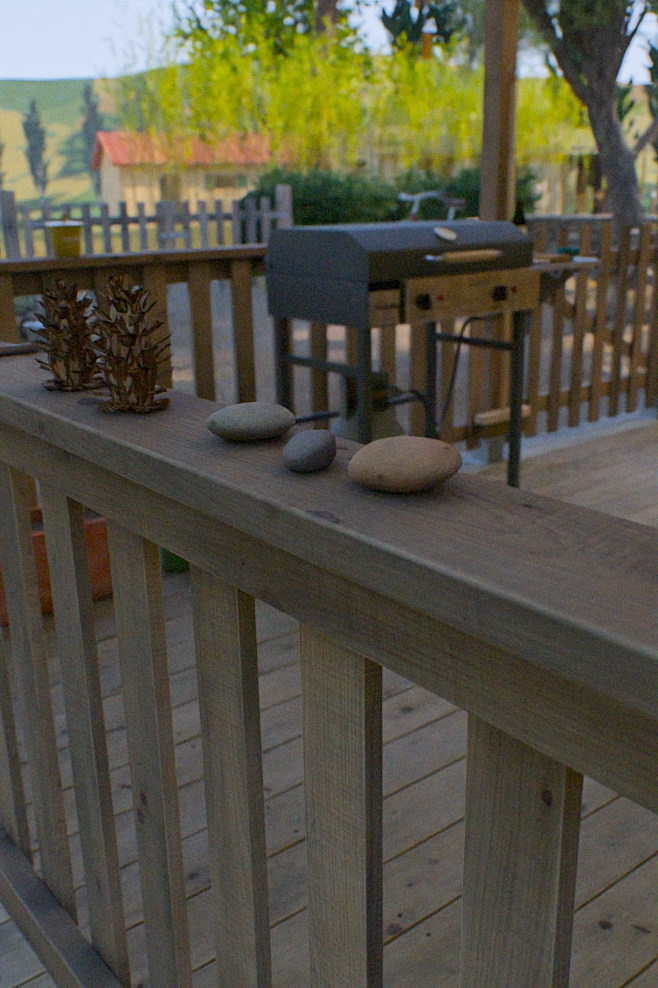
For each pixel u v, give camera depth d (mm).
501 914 573
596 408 4367
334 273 2590
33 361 992
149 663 902
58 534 1020
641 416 4718
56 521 1017
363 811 668
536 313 3963
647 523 3236
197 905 1538
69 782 1867
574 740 443
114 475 781
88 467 819
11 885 1326
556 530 474
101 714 1069
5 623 2549
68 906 1291
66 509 988
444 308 2648
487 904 581
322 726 686
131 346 733
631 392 4508
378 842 683
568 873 534
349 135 19821
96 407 770
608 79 9397
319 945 755
